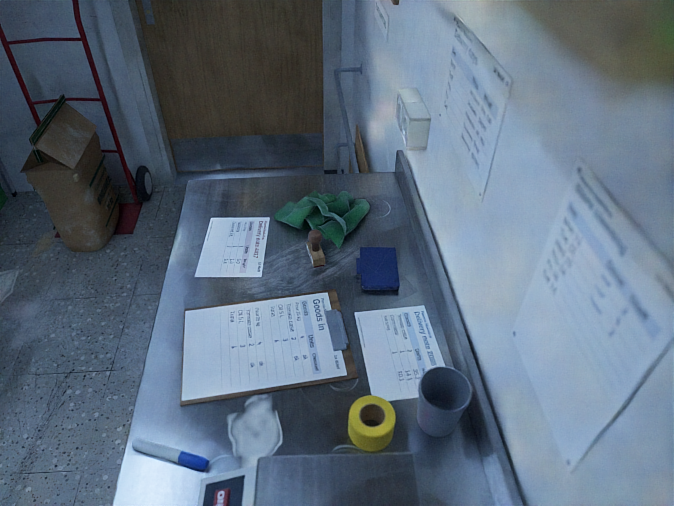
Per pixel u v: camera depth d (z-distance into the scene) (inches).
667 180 15.46
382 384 35.21
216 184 53.25
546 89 22.88
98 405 72.53
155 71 100.79
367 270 42.87
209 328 38.60
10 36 89.35
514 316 27.92
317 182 53.69
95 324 83.84
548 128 22.93
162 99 105.01
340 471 26.67
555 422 23.35
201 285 42.20
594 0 3.52
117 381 75.64
